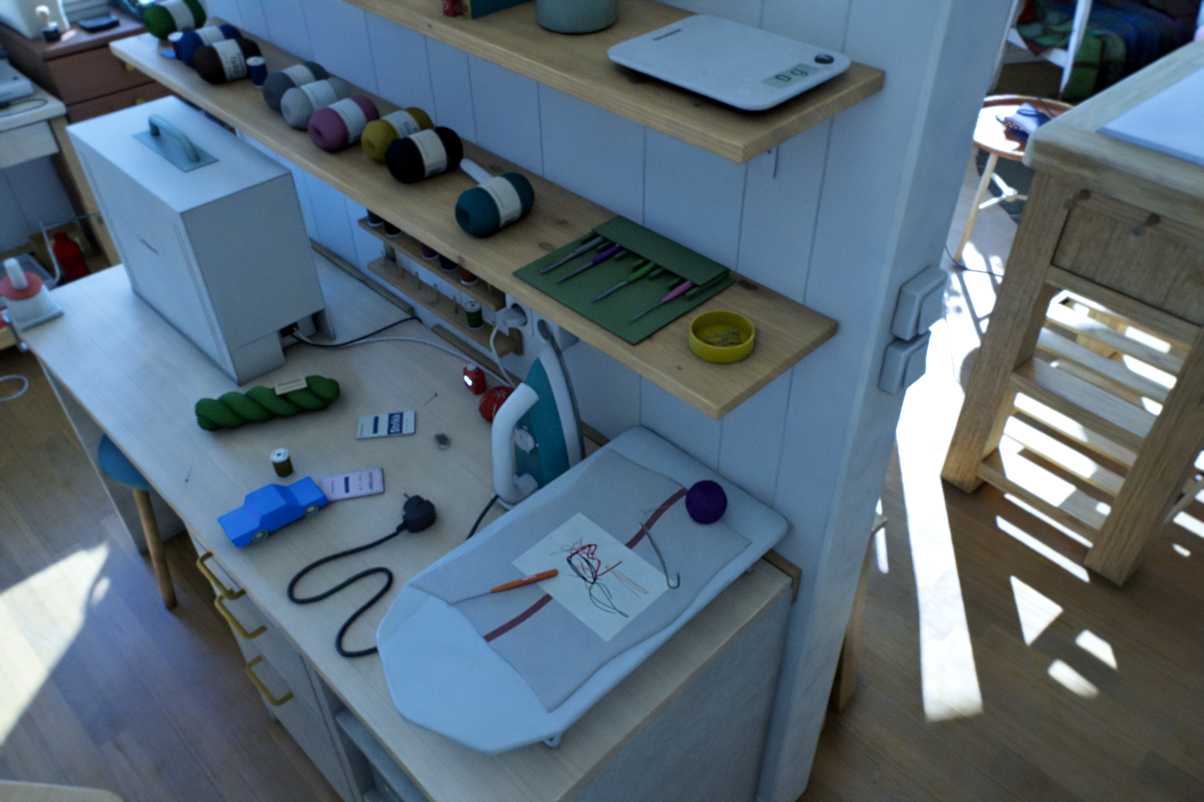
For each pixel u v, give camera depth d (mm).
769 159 1036
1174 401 1937
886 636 2138
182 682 2073
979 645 2119
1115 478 2343
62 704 2038
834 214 1015
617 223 1219
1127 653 2101
